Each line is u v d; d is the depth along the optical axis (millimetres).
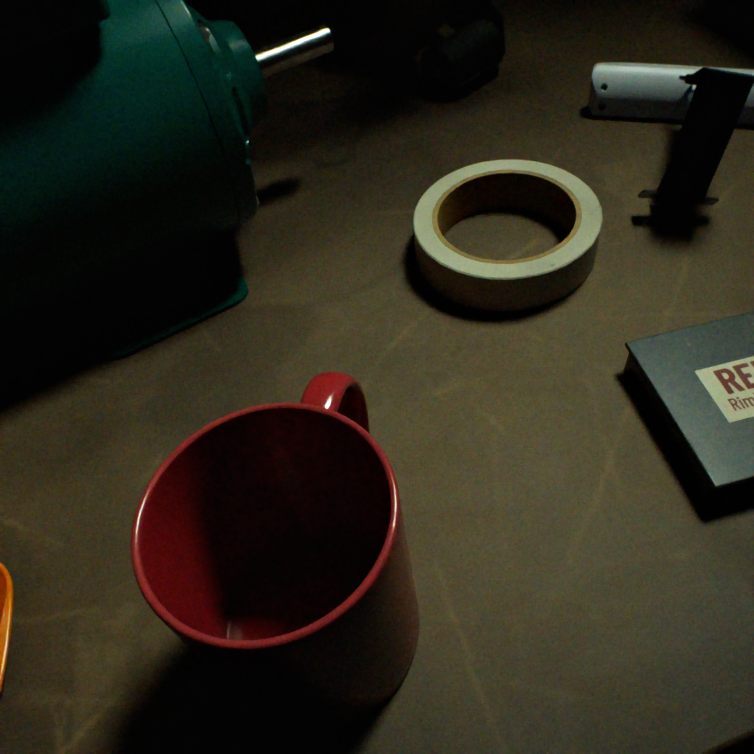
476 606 279
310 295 401
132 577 304
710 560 279
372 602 194
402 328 377
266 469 256
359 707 245
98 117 302
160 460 341
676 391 309
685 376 314
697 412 301
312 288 405
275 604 285
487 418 334
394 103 517
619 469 309
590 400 333
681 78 432
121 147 310
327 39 395
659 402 312
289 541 301
